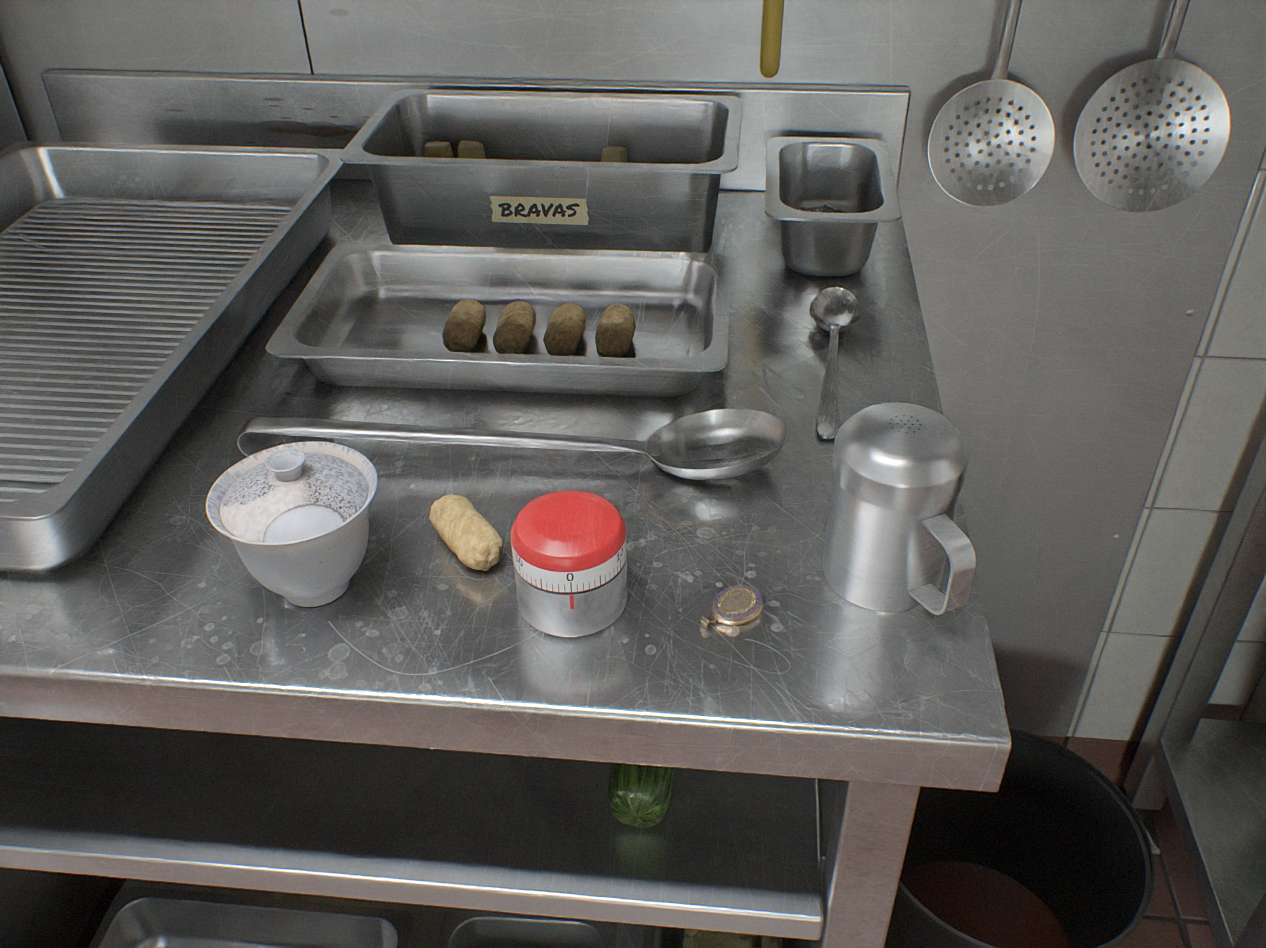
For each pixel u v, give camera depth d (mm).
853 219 877
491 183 911
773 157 982
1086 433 1230
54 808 773
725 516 687
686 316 882
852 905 693
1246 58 981
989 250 1113
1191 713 1373
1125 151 988
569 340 819
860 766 567
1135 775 1480
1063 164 1054
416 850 742
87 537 655
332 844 746
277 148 1016
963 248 1115
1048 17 977
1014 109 985
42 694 602
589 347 846
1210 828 1300
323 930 1172
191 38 1069
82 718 611
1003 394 1212
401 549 667
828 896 698
